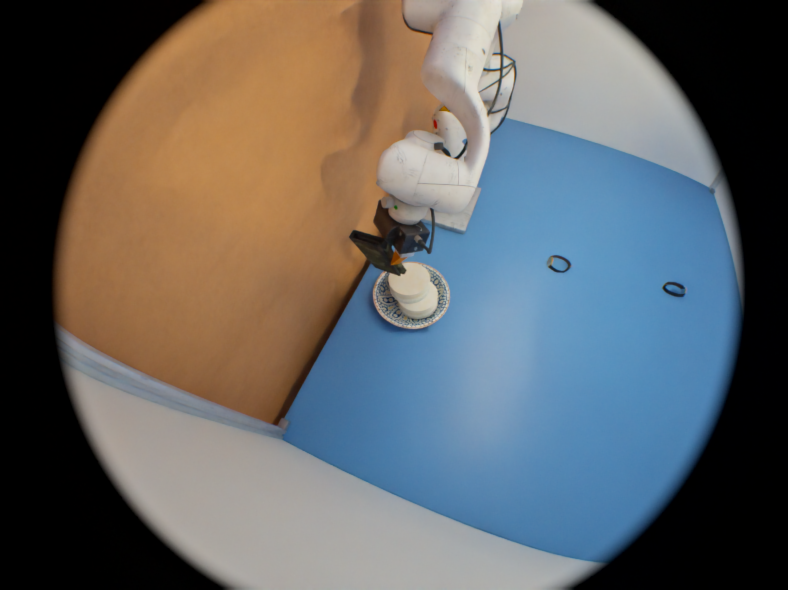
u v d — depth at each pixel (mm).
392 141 829
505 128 1228
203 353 421
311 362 819
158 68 228
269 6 308
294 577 97
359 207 774
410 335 743
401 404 658
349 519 227
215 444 255
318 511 210
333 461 598
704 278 832
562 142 1184
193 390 422
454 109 424
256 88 349
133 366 313
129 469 106
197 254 358
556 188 1030
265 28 320
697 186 1077
